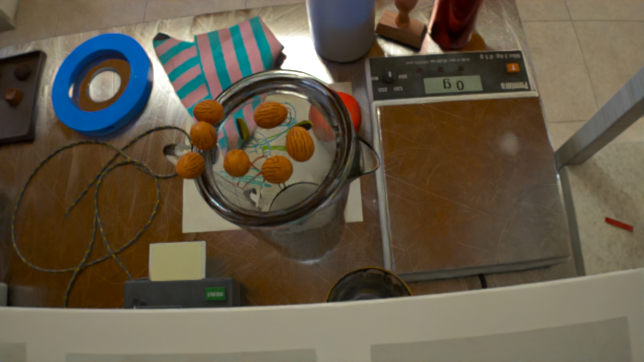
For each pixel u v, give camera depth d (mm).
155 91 667
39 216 616
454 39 637
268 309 205
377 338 198
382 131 567
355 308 203
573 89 1608
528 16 1716
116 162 635
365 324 201
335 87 651
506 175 541
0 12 1738
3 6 1732
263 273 576
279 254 583
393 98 603
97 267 589
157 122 651
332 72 659
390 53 664
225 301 507
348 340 199
